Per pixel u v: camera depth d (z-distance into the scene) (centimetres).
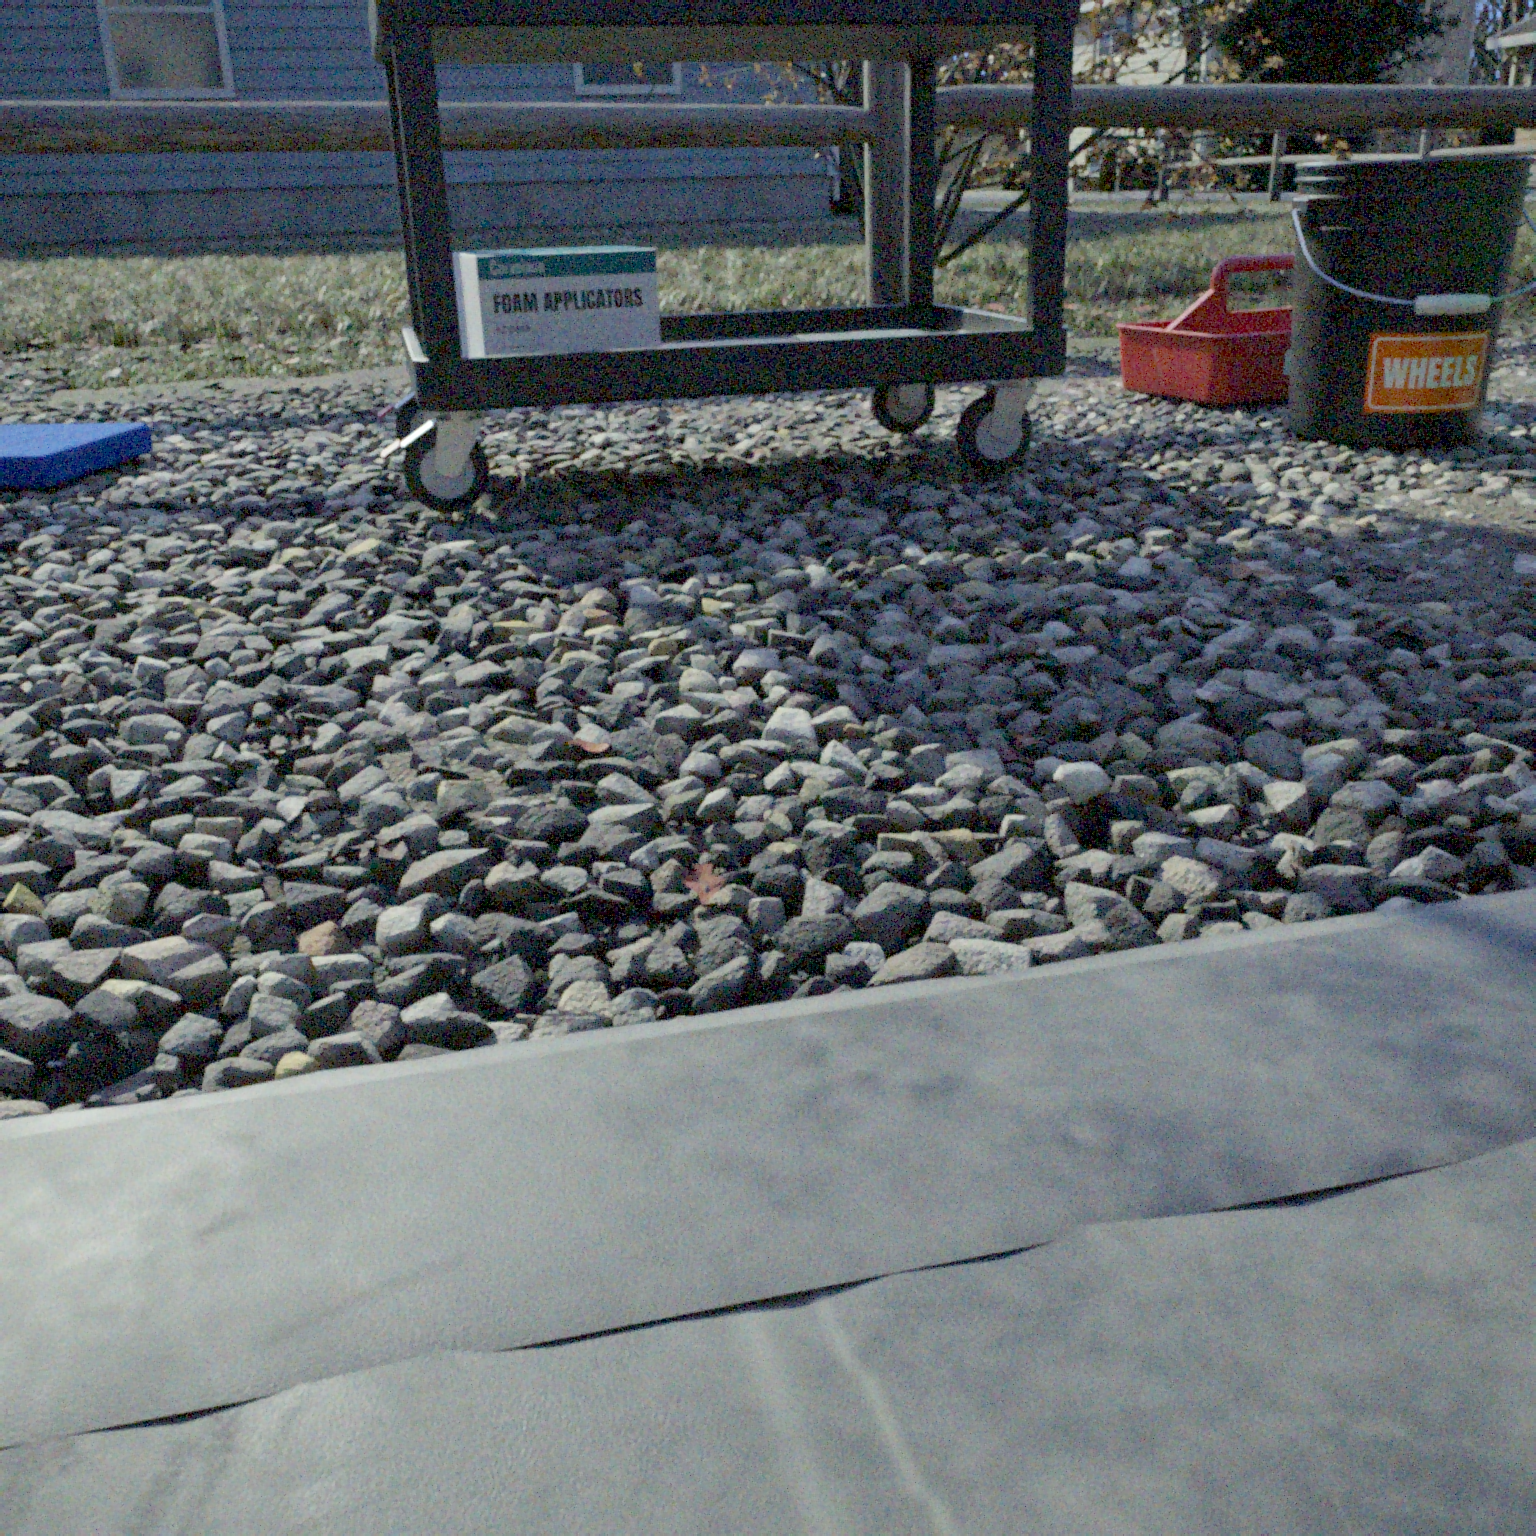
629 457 195.4
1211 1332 43.4
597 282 166.6
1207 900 73.0
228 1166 51.5
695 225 1296.7
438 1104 54.8
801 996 64.5
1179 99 323.2
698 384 156.9
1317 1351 42.8
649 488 173.0
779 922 71.7
